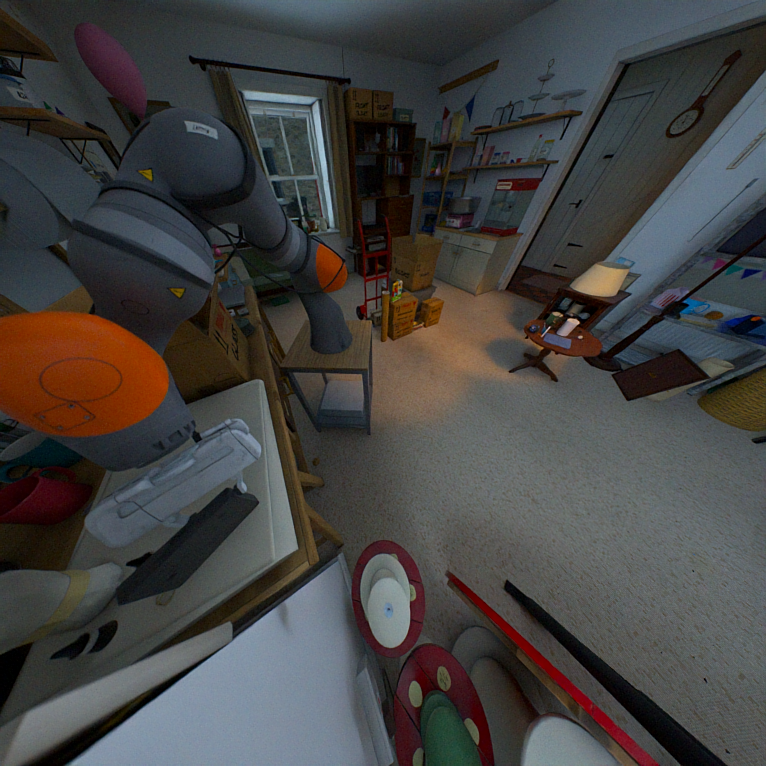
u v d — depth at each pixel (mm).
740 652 737
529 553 949
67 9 1460
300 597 416
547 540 980
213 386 600
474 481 1180
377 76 2415
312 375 1881
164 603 284
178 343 475
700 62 1919
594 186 2741
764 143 1257
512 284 3238
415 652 605
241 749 188
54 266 828
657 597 838
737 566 893
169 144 266
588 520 1030
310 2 1601
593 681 706
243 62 1932
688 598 833
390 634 465
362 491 1164
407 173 3083
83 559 330
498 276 2918
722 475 1155
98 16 1521
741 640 755
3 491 373
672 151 2194
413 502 1116
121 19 1564
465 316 2561
